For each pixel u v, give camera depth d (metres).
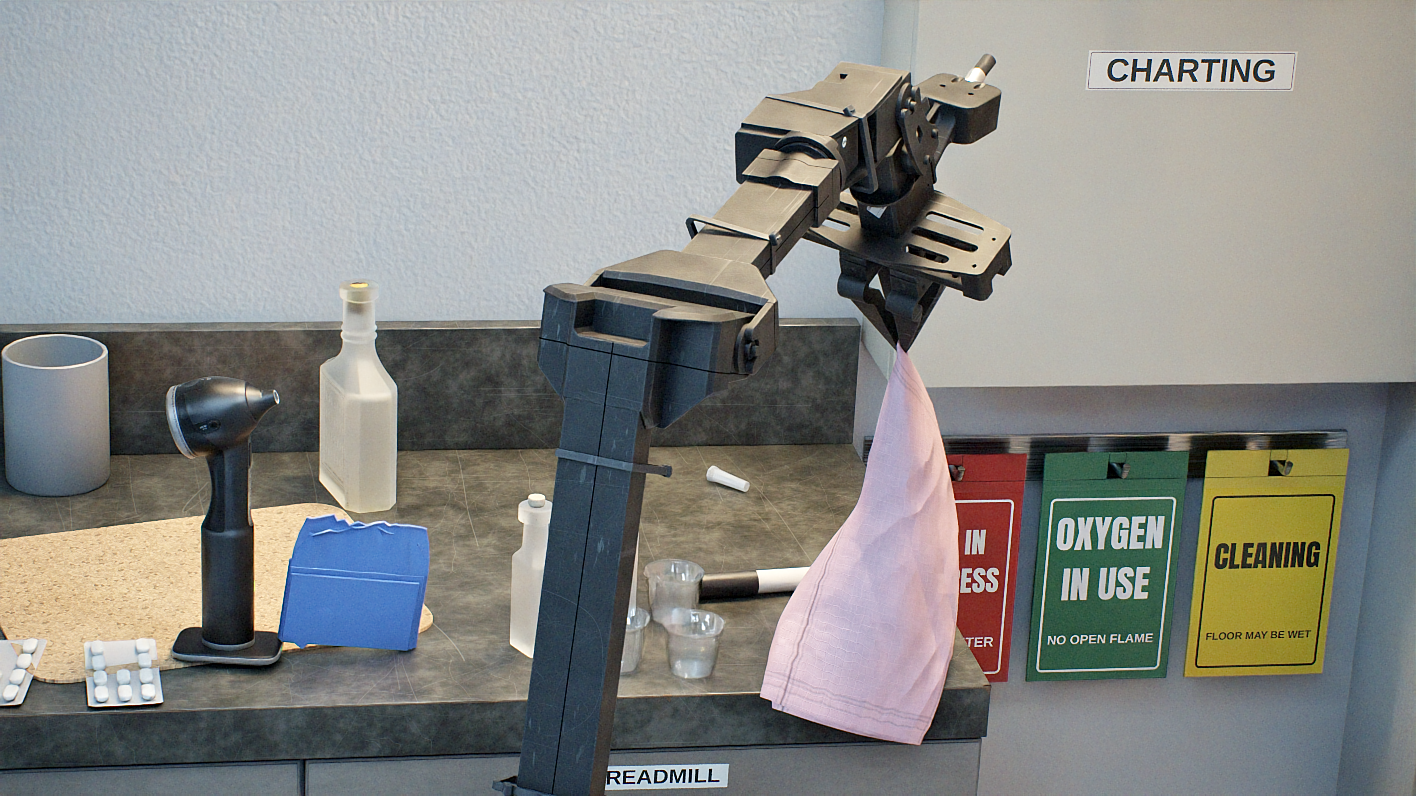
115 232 2.281
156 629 2.025
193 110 2.258
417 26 2.263
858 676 1.976
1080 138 2.261
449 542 2.193
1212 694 2.572
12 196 2.259
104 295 2.296
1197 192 2.291
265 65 2.255
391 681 1.974
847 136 1.736
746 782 2.010
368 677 1.978
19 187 2.257
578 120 2.308
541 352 1.538
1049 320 2.308
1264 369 2.351
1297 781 2.616
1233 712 2.582
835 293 2.391
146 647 1.987
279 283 2.315
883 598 1.972
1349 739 2.593
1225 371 2.347
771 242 1.629
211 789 1.950
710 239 1.633
